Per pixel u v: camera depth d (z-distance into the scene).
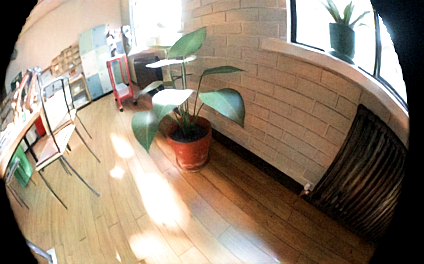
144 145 0.466
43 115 0.312
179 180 0.888
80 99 2.275
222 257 0.479
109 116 1.783
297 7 0.340
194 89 1.163
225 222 0.639
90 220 0.556
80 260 0.281
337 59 0.188
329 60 0.212
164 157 1.068
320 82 0.393
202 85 1.059
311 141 0.530
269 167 0.821
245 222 0.624
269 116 0.708
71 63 1.927
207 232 0.600
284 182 0.751
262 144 0.820
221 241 0.552
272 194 0.737
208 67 0.926
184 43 0.500
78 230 0.455
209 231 0.607
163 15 1.150
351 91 0.272
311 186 0.590
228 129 1.032
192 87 1.174
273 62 0.544
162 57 1.382
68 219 0.483
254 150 0.896
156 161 1.035
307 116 0.510
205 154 0.911
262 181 0.828
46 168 0.822
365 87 0.134
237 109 0.526
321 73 0.374
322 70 0.362
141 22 1.657
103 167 0.966
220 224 0.633
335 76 0.319
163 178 0.903
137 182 0.868
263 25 0.479
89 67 2.131
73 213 0.544
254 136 0.851
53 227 0.340
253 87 0.708
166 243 0.544
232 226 0.616
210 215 0.681
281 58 0.501
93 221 0.558
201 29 0.426
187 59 0.818
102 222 0.574
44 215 0.356
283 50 0.319
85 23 1.683
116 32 1.310
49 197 0.540
